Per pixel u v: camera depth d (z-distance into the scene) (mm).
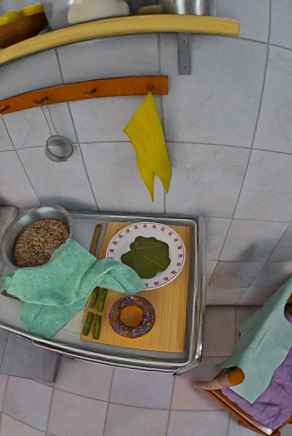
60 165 591
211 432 780
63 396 946
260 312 561
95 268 573
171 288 544
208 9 197
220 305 1253
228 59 331
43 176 629
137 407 914
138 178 599
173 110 439
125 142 517
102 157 558
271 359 614
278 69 319
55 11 271
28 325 505
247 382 578
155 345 459
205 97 405
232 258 841
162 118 459
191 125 461
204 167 543
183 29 180
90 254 604
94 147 536
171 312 506
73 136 515
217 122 444
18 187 677
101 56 357
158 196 642
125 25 181
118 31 188
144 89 394
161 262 583
